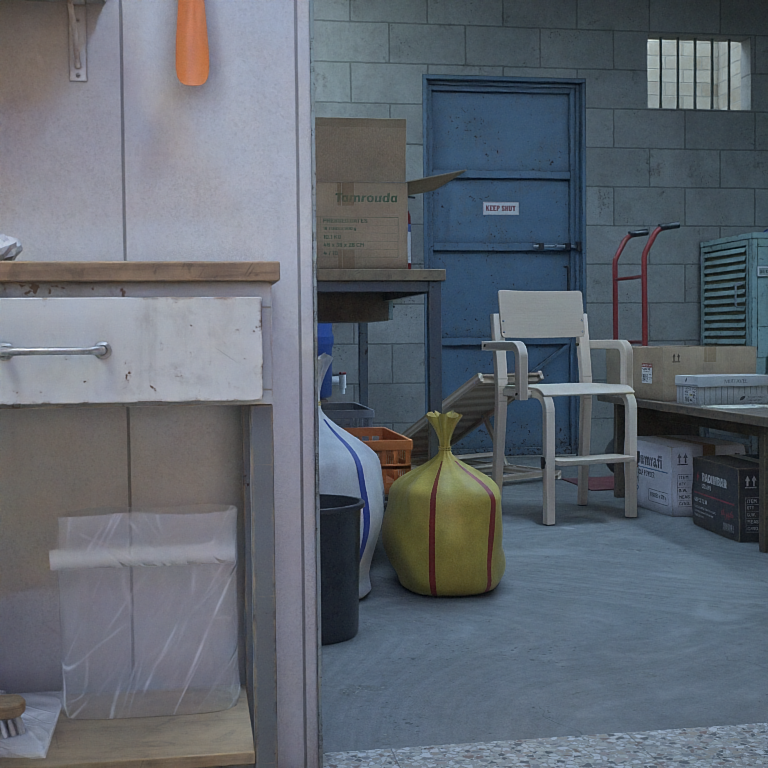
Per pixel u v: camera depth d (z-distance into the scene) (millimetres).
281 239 1693
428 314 3324
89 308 1349
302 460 1711
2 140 1625
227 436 1691
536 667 2321
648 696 2128
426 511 2914
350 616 2541
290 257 1696
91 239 1649
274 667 1418
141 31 1649
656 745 1874
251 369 1382
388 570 3299
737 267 5890
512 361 6320
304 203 1696
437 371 3324
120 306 1355
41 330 1341
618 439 4714
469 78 6120
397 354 6112
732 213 6386
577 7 6198
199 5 1643
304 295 1702
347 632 2534
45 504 1653
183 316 1367
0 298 1333
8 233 1631
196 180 1670
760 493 3516
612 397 4668
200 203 1672
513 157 6276
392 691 2173
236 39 1671
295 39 1685
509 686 2197
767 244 5765
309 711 1727
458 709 2065
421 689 2184
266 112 1682
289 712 1722
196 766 1408
